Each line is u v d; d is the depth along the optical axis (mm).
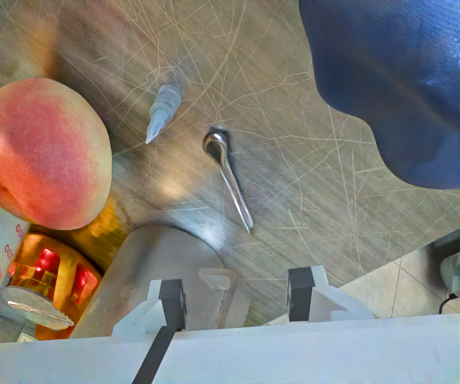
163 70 211
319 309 161
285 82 197
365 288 1037
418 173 203
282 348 127
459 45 130
